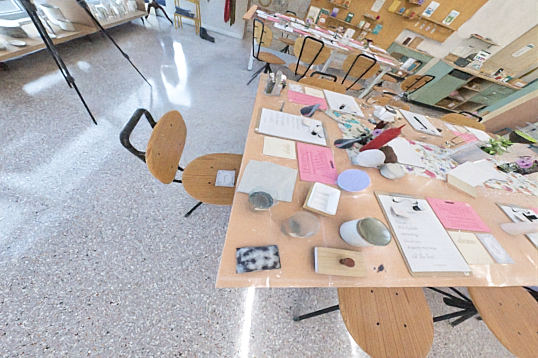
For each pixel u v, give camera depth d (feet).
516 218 2.446
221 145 5.108
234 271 1.190
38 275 2.521
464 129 4.460
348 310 2.016
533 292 3.440
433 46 14.647
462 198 2.456
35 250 2.679
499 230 2.210
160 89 6.076
